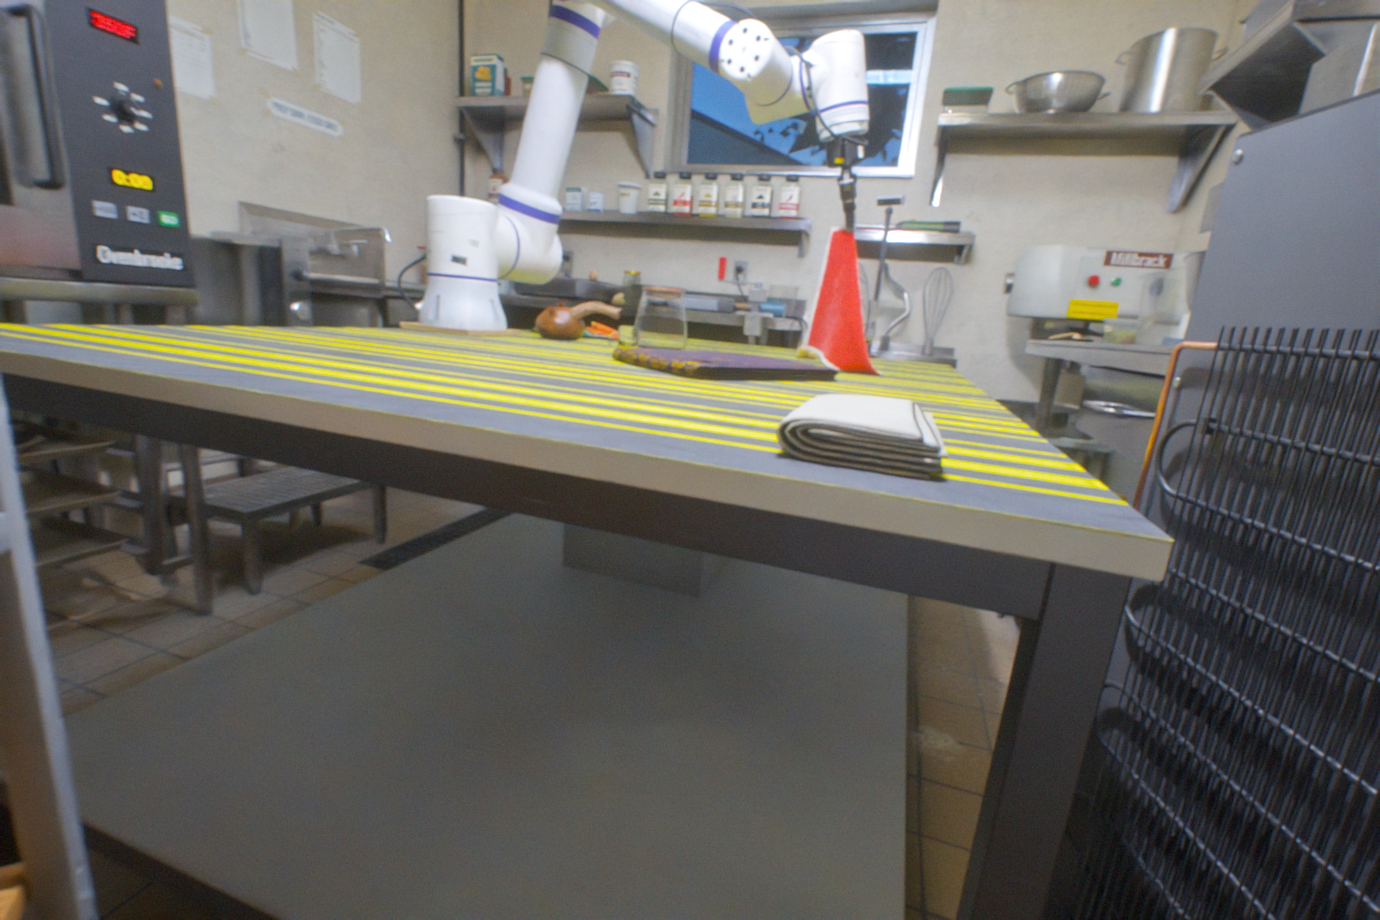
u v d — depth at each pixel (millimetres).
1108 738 517
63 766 422
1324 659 352
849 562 384
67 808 425
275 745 891
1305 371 376
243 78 2182
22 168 1156
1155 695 471
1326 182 372
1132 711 493
